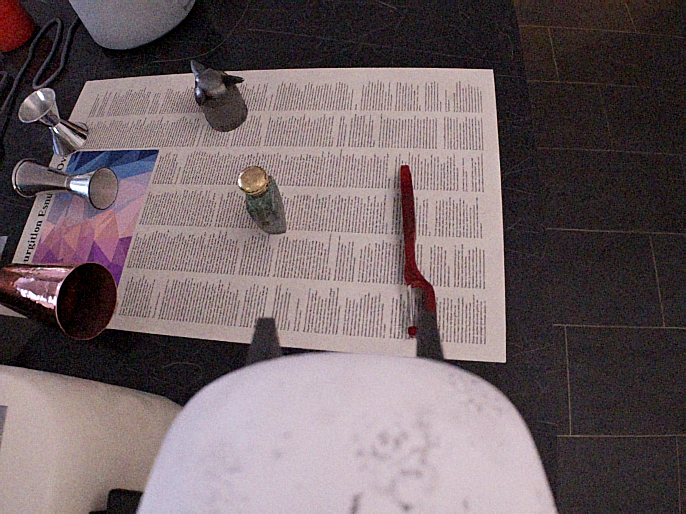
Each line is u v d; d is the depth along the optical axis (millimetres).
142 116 549
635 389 1160
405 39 546
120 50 609
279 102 528
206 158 509
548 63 1636
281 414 70
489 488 61
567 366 1212
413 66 527
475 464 64
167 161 514
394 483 59
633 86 1554
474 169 462
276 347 114
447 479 60
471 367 386
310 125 509
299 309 425
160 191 499
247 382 79
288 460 62
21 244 497
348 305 421
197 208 483
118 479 252
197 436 72
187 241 469
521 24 1731
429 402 72
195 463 67
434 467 62
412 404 71
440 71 519
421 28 551
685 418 1108
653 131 1469
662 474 1063
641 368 1180
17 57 645
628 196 1386
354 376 75
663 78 1555
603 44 1648
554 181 1439
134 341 433
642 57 1604
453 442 66
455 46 532
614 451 1107
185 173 504
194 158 511
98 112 563
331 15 579
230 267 451
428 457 63
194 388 408
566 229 1369
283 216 432
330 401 70
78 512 219
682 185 1377
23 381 234
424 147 479
